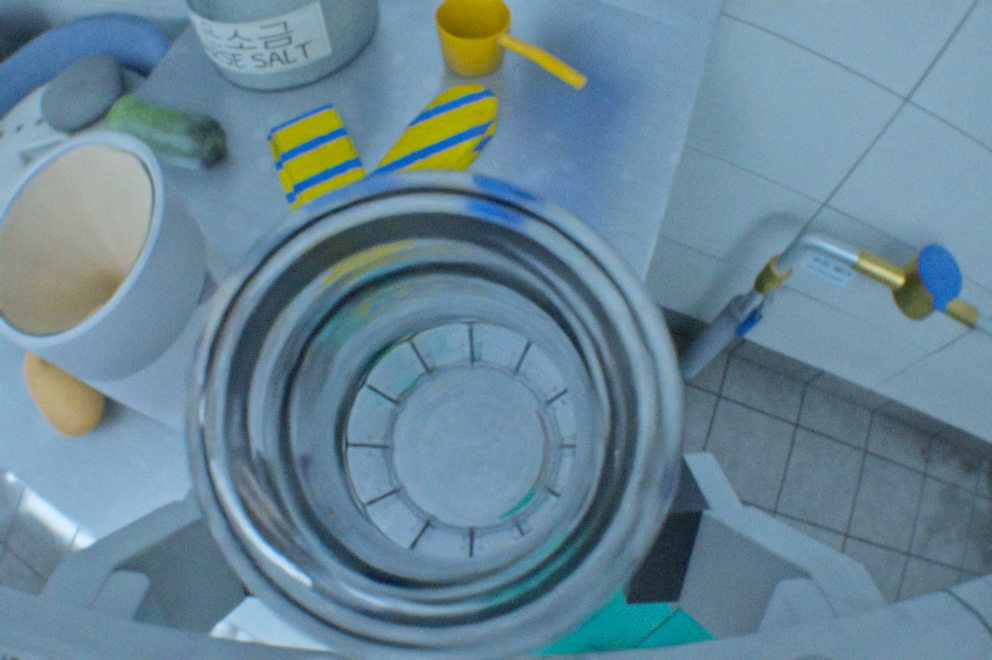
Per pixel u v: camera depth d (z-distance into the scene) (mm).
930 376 1107
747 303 1012
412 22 628
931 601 50
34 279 283
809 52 625
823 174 789
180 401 355
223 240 535
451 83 597
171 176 559
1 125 862
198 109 588
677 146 576
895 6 507
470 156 561
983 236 717
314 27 529
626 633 1178
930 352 1037
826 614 60
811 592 63
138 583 62
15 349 494
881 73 595
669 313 1347
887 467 1306
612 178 561
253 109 586
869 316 1033
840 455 1319
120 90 844
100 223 313
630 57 615
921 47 532
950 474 1295
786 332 1214
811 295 1061
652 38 627
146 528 72
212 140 530
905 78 581
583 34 625
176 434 474
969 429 1218
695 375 1384
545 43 618
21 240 278
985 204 667
